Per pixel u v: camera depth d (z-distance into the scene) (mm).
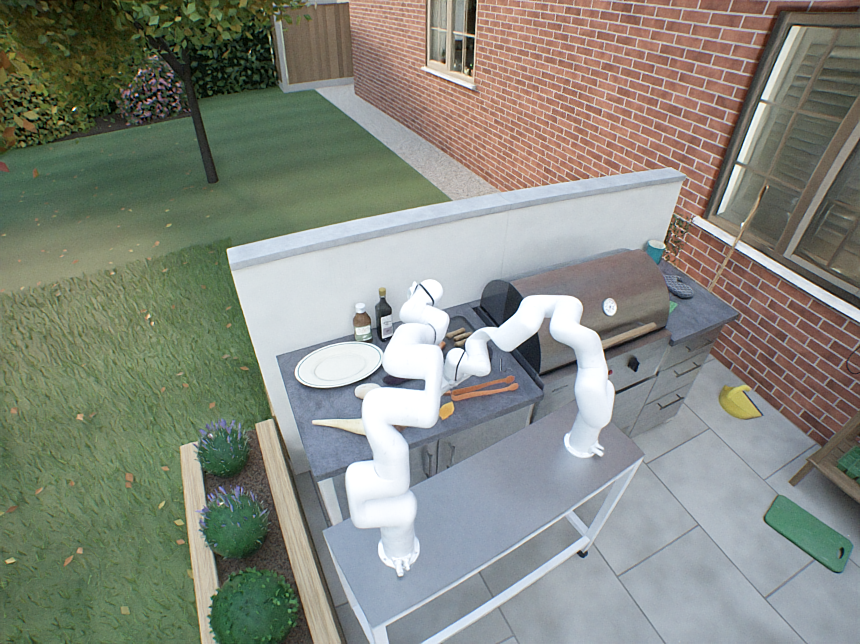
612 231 2417
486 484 1534
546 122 4325
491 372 1917
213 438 2066
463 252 2084
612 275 1949
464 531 1405
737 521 2275
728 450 2634
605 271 1957
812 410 2630
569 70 3810
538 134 4495
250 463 2198
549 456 1616
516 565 2160
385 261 1940
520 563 2168
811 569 2059
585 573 2114
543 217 2153
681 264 3351
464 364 1561
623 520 2322
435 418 1052
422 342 1184
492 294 2062
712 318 2194
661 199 2429
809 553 2104
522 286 1852
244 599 1459
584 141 3935
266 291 1789
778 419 2805
